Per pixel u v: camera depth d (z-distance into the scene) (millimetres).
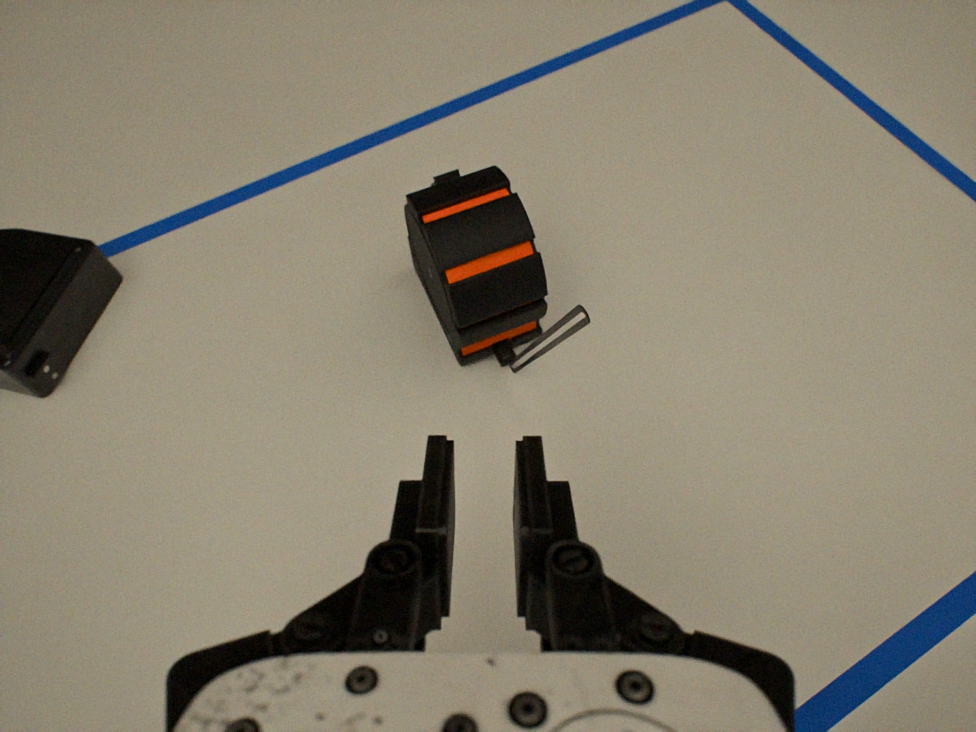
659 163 416
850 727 269
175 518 317
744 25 476
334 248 391
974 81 443
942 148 416
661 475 321
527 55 466
